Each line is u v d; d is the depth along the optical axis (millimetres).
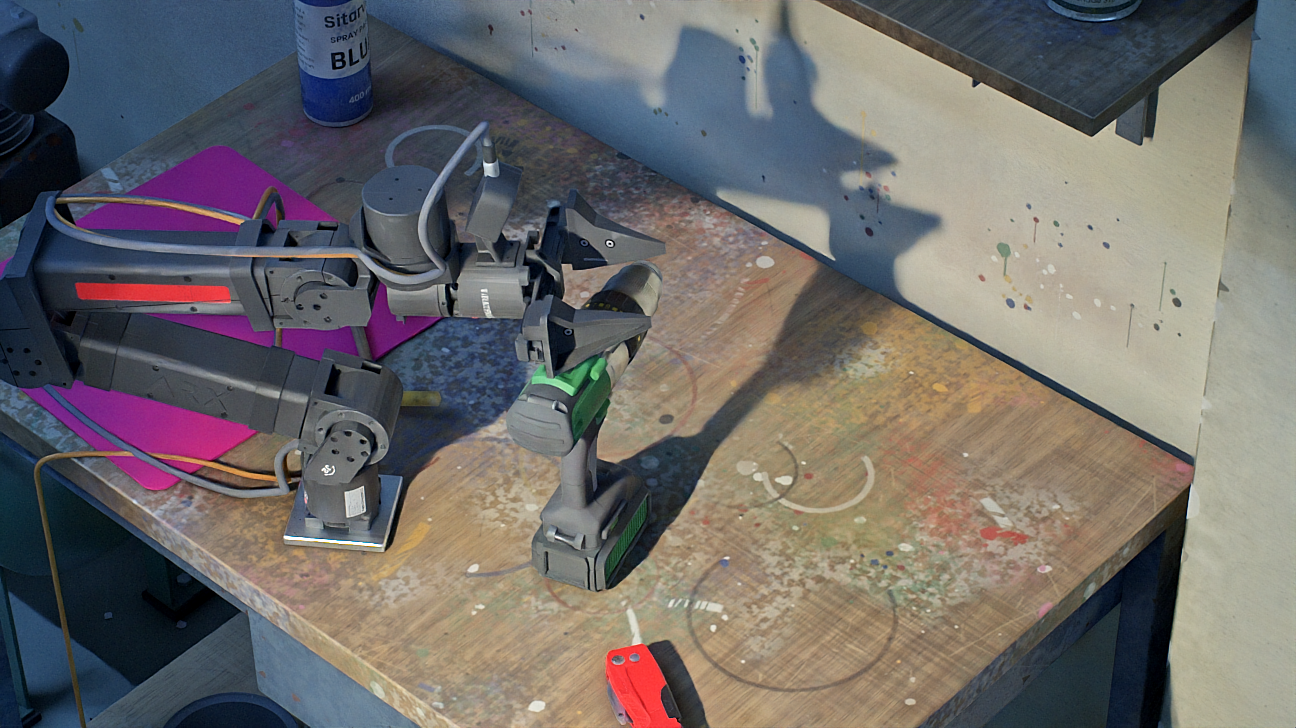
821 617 2573
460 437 2737
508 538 2645
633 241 2497
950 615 2573
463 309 2469
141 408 2766
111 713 3374
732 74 2887
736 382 2785
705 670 2532
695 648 2550
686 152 2991
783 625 2567
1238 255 2446
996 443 2722
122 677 3710
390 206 2421
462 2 3116
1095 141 2610
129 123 3682
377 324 2844
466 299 2461
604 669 2534
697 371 2796
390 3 3201
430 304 2469
